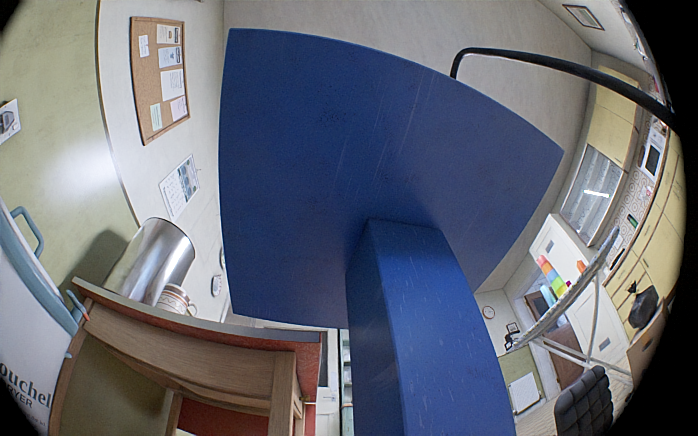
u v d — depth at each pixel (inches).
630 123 22.32
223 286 69.72
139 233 24.79
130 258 21.02
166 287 19.00
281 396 12.94
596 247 51.97
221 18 49.01
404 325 5.98
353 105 7.52
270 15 51.14
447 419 3.50
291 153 8.54
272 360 15.79
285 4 49.31
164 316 15.19
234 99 7.35
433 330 5.90
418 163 8.68
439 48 54.90
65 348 5.50
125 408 16.73
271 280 12.69
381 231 9.49
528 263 104.10
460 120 7.58
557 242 67.93
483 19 46.14
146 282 20.47
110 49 17.69
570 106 55.74
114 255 24.84
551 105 58.17
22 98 5.87
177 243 27.17
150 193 34.64
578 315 45.39
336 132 8.09
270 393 13.38
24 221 8.75
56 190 13.95
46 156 11.76
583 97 50.86
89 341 15.81
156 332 15.85
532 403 51.48
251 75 6.90
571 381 46.36
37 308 3.80
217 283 64.49
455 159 8.50
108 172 23.57
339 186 9.31
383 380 5.27
